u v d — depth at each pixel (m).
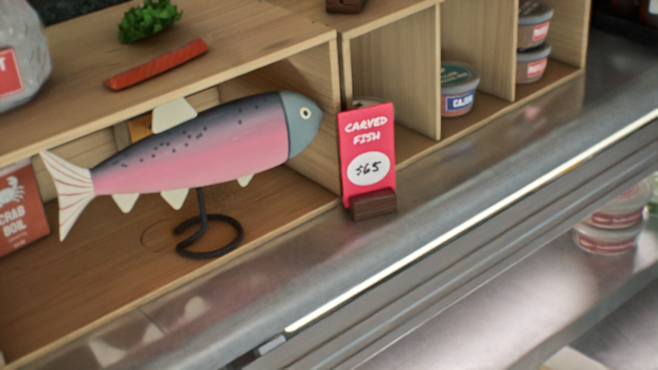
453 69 1.200
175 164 0.913
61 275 0.950
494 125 1.179
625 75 1.276
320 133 1.025
